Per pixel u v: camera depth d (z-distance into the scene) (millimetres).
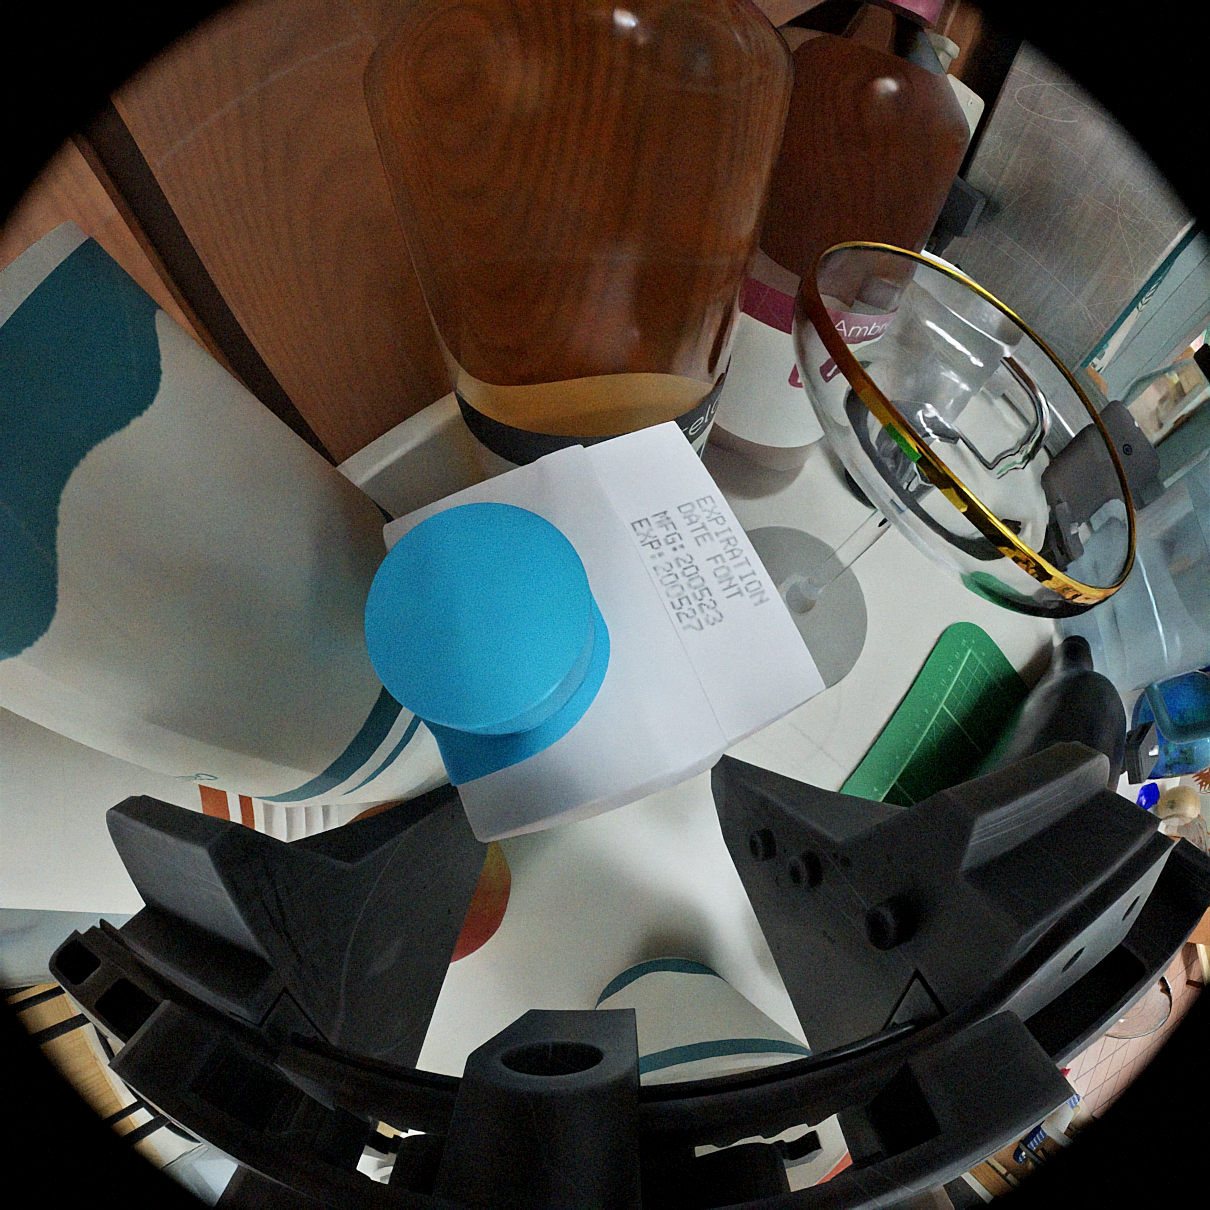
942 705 193
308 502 66
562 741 65
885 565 222
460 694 53
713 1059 68
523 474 80
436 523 60
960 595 216
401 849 64
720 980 137
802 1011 52
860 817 55
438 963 65
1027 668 201
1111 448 62
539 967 161
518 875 176
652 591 71
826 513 231
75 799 52
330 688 74
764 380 152
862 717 196
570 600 56
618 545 74
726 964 161
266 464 55
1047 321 170
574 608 56
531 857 179
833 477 239
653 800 187
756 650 70
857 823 54
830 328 63
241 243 68
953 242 196
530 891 174
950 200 142
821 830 54
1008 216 137
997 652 201
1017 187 112
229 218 59
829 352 65
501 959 162
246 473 51
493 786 63
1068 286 134
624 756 64
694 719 65
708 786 188
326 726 76
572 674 56
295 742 70
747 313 131
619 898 173
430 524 60
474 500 78
